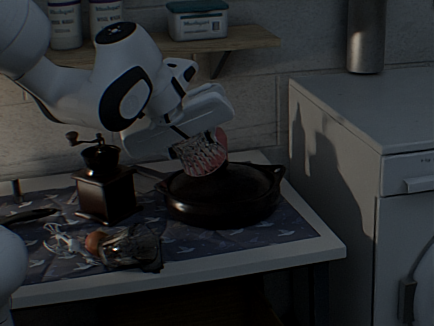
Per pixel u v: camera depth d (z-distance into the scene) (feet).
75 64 5.020
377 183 5.024
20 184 5.647
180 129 4.053
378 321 5.484
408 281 5.368
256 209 5.173
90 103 3.339
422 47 7.076
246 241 5.033
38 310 6.274
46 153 5.795
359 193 5.335
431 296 5.408
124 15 5.675
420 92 6.126
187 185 5.201
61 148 5.846
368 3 6.248
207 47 5.455
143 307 6.152
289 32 6.412
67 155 5.895
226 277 4.727
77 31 5.198
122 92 3.370
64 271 4.430
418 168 5.073
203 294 6.407
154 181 5.825
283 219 5.389
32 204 5.309
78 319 6.511
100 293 4.345
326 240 5.127
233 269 4.727
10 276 2.673
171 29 5.537
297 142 6.428
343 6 6.543
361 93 6.018
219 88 3.999
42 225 4.998
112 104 3.345
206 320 6.504
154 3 5.755
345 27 6.635
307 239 5.124
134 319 6.142
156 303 6.203
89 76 3.387
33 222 5.028
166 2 5.799
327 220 6.034
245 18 6.176
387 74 6.620
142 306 6.144
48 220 5.082
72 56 5.020
